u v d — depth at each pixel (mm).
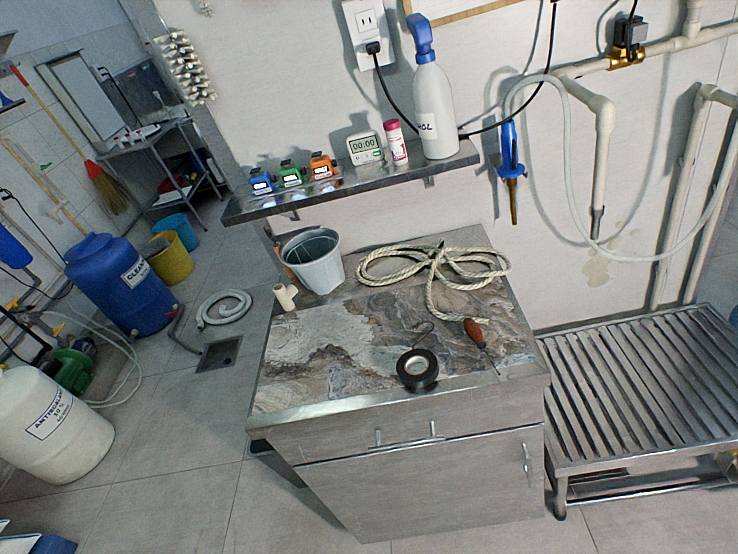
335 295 995
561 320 1341
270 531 1439
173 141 3532
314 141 915
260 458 1325
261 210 841
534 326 1353
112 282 2243
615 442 1008
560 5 773
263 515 1489
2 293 2122
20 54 2570
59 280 2463
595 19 792
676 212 1049
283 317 980
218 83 828
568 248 1150
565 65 842
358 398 750
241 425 1820
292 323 955
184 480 1679
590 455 999
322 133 904
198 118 866
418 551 1282
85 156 2895
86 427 1804
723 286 1755
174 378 2161
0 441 1564
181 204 3850
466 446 883
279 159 937
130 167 3339
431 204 1035
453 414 798
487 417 811
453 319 829
